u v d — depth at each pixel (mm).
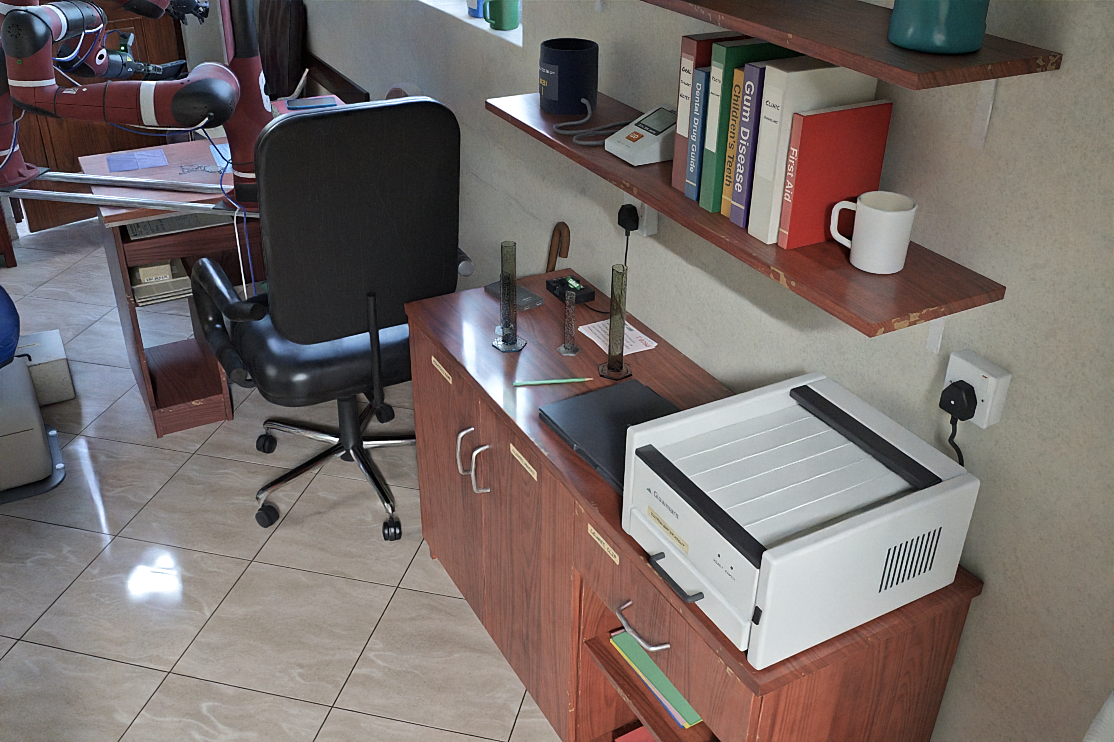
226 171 3124
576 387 2060
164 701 2298
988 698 1646
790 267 1472
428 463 2500
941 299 1390
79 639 2456
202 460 3105
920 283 1433
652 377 2099
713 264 2043
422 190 2390
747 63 1497
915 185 1537
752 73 1489
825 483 1515
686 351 2205
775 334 1920
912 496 1432
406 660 2422
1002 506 1531
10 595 2581
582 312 2345
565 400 1967
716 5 1484
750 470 1540
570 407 1946
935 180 1501
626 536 1662
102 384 3476
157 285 3066
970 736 1702
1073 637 1467
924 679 1647
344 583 2647
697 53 1607
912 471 1484
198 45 4655
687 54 1625
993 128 1391
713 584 1453
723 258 2009
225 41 2529
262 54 4396
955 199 1477
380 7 3345
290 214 2260
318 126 2178
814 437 1620
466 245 3164
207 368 3381
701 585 1476
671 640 1594
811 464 1556
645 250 2256
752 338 1986
